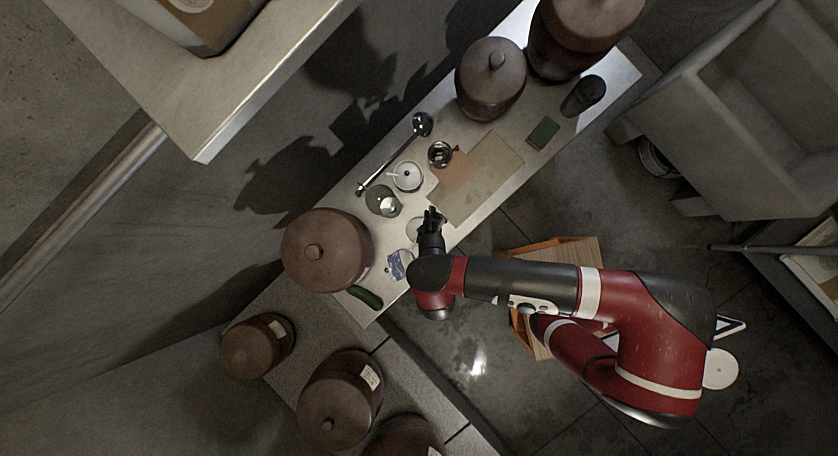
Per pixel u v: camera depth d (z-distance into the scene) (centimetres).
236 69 24.9
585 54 73.9
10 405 72.5
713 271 147.7
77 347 73.7
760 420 150.7
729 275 147.3
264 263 125.1
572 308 44.2
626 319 42.2
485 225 153.9
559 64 77.8
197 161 26.3
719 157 106.6
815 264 120.1
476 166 95.4
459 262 51.9
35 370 68.7
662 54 138.2
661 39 133.9
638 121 122.6
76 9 25.5
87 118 36.4
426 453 103.9
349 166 108.8
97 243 52.7
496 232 153.8
